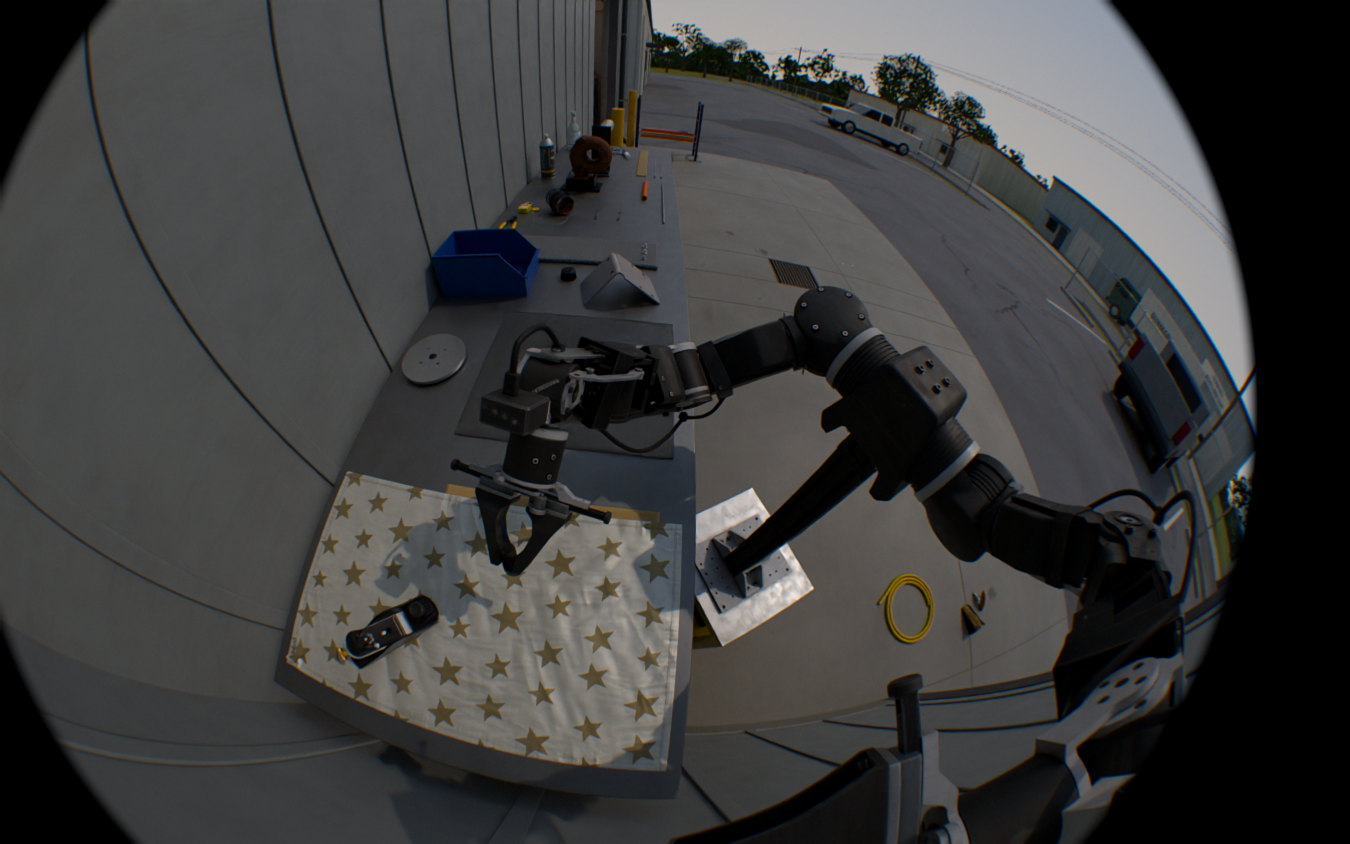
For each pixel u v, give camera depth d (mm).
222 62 137
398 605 445
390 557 508
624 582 510
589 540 549
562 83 1650
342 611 440
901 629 1125
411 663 410
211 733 132
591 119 2724
